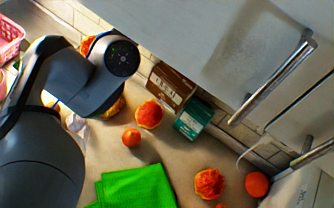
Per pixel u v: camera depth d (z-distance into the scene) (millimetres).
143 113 1002
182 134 1062
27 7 1132
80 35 1090
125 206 873
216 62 399
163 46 429
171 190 939
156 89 939
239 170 1033
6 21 977
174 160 1007
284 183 917
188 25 381
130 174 932
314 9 291
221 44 375
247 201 1011
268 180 1008
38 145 399
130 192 898
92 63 626
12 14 1110
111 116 1001
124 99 1044
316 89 350
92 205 855
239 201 1002
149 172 947
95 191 884
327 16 290
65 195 374
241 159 1086
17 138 407
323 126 382
